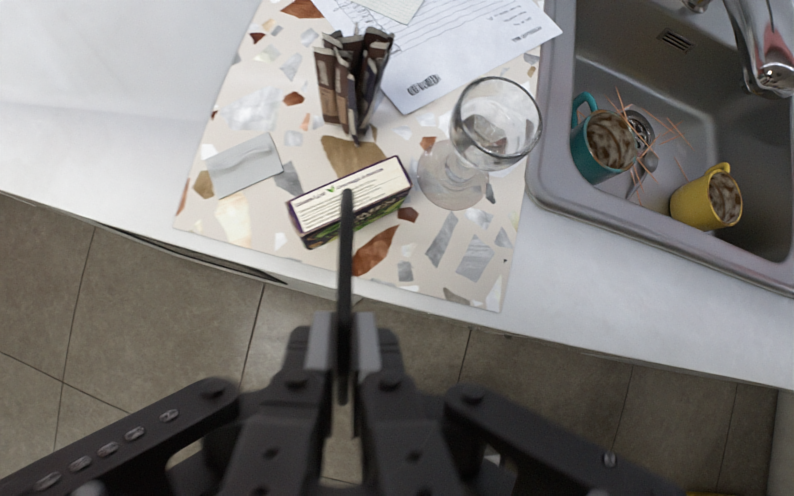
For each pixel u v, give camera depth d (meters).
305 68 0.392
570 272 0.387
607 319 0.384
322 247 0.370
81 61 0.376
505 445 0.081
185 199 0.366
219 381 0.091
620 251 0.394
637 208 0.401
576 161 0.506
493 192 0.389
